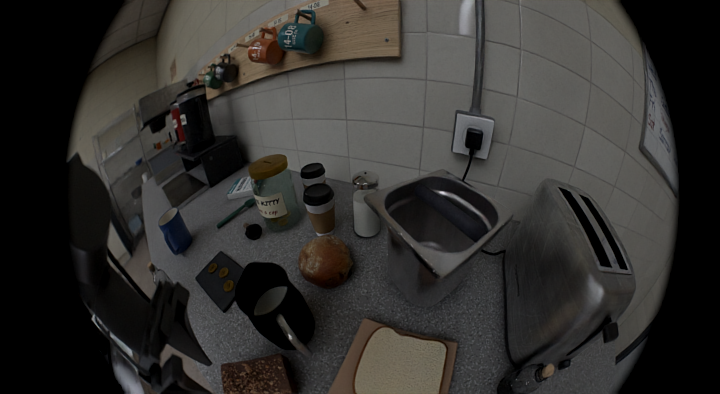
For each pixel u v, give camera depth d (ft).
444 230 1.193
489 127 1.105
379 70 1.362
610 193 0.789
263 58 1.327
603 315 0.195
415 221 1.156
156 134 5.205
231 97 2.204
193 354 0.333
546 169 1.133
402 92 1.388
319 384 0.584
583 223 0.509
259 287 0.743
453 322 0.824
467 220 0.779
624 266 0.218
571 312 0.315
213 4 1.387
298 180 2.093
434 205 0.923
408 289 0.882
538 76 0.857
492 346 0.665
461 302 0.915
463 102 1.234
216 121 2.676
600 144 0.734
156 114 1.835
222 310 0.783
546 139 1.036
